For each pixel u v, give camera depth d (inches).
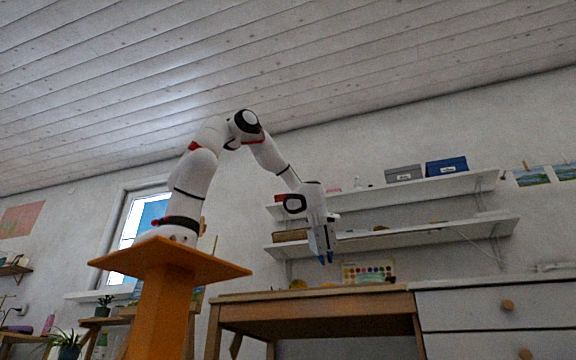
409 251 73.50
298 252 78.59
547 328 39.42
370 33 77.11
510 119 81.62
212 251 69.35
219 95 94.33
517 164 75.19
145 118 103.00
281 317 48.98
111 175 128.24
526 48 79.65
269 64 85.02
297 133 104.86
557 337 36.81
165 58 84.09
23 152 119.34
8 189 142.25
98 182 128.83
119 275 113.10
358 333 59.69
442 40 78.25
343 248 75.83
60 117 103.38
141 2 71.97
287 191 94.19
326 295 48.11
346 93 92.91
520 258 65.25
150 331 31.97
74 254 111.86
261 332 60.92
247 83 90.43
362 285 46.68
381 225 78.98
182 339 33.98
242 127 51.02
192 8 72.90
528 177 69.97
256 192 98.03
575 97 78.69
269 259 84.78
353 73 86.88
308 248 76.26
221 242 92.94
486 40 78.00
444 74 86.58
